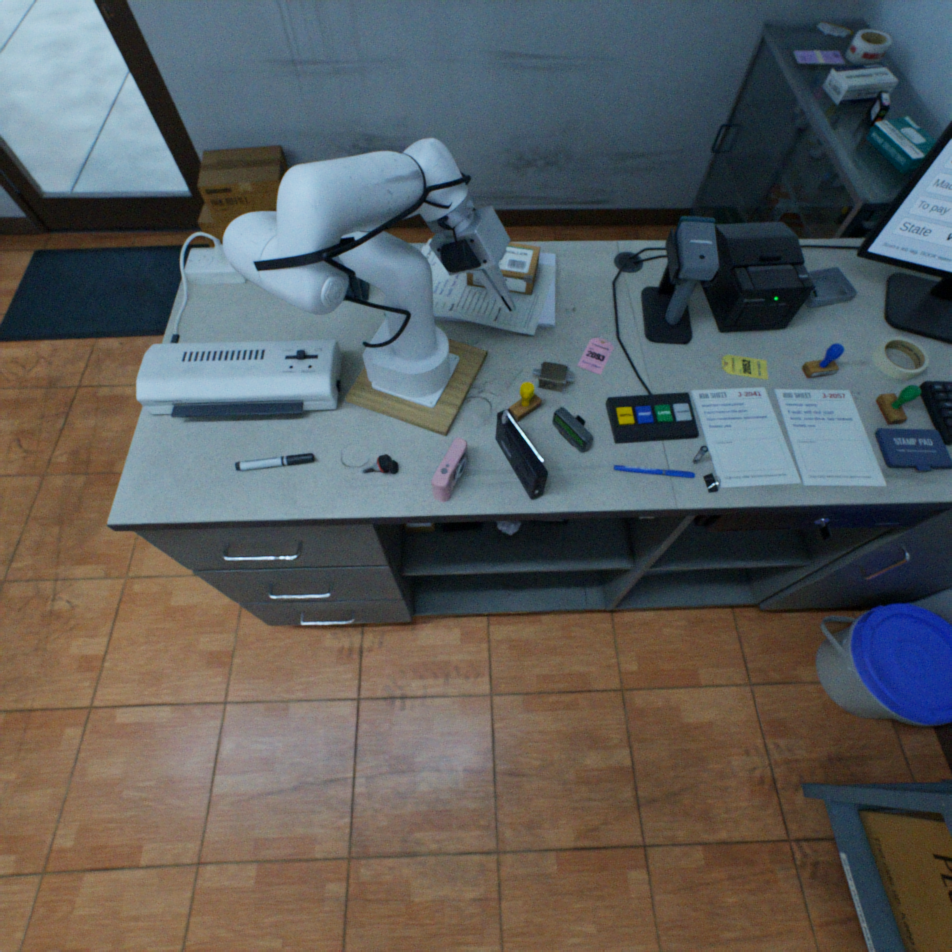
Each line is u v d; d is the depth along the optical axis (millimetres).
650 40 1943
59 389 2144
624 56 1984
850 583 1420
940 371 1074
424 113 2138
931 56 1565
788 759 1560
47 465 1986
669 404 1005
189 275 1145
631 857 1450
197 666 1666
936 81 1549
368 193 618
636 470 955
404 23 1875
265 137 2200
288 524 932
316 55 1951
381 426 1003
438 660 1681
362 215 624
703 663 1682
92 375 2177
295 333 1105
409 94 2075
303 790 1516
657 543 1204
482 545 1390
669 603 1666
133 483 946
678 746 1574
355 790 1518
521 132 2216
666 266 1093
